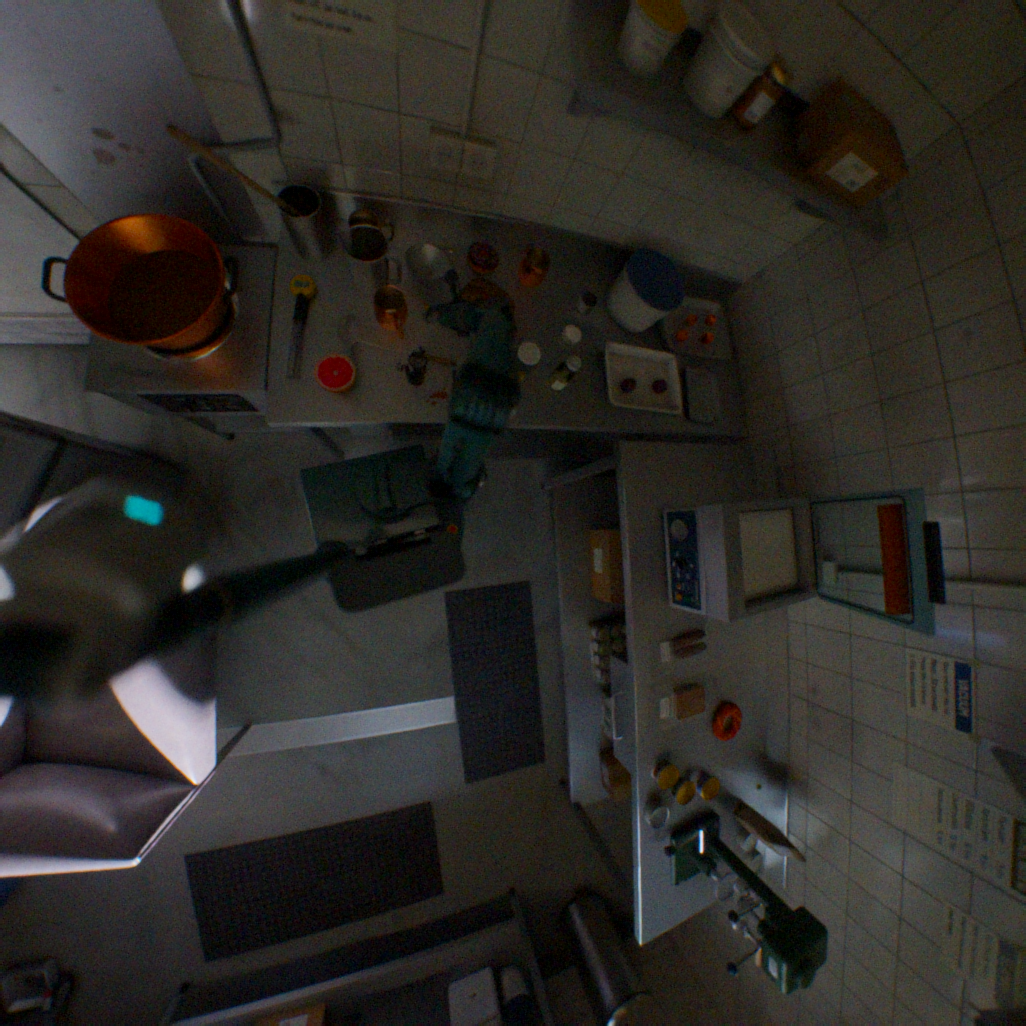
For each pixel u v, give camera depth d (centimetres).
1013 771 57.7
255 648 144.1
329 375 81.2
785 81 50.4
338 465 71.4
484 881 165.2
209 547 141.6
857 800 93.7
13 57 44.0
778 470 123.6
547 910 174.2
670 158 79.5
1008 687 64.3
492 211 95.1
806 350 109.5
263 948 129.7
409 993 130.6
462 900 160.5
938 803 74.5
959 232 68.4
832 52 54.7
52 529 12.8
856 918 89.7
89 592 13.4
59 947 105.0
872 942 84.6
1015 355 62.3
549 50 56.6
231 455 147.4
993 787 65.0
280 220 89.0
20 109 51.0
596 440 185.4
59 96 50.9
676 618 114.1
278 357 82.5
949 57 52.8
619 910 188.3
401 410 91.6
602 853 133.7
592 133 73.2
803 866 108.1
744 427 132.6
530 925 170.3
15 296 97.5
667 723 110.0
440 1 48.4
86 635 12.9
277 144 67.4
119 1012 108.2
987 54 51.3
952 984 66.1
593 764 169.9
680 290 105.8
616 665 120.1
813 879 104.2
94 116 55.4
